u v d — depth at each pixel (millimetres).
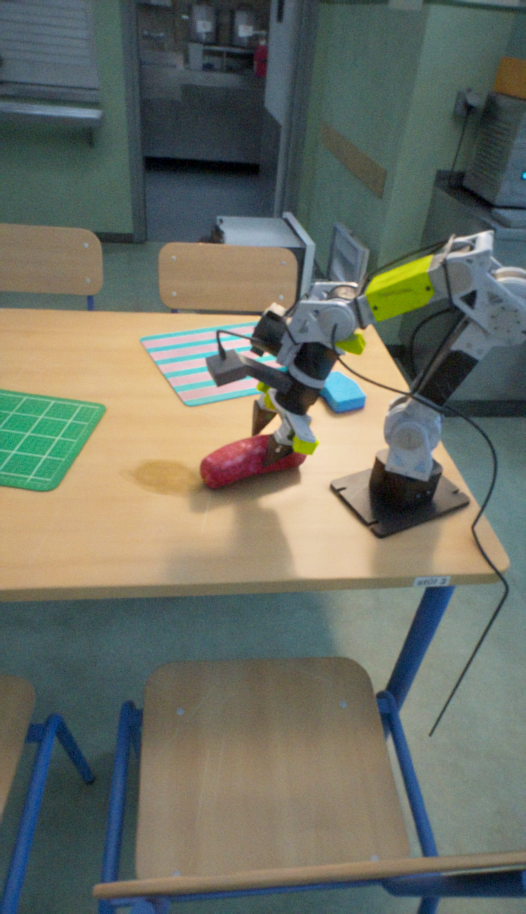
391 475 822
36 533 756
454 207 2240
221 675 944
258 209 4929
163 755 834
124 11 3186
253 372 753
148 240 4039
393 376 1180
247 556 756
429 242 2476
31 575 700
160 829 758
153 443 932
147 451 914
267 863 738
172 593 720
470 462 2263
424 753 1331
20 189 3674
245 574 731
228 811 782
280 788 812
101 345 1179
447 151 2354
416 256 2615
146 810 775
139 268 3606
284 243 2545
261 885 456
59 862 1103
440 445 997
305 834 768
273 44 4063
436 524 836
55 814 1167
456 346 694
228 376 731
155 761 826
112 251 3808
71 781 1219
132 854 1123
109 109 3467
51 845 1124
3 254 1511
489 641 1596
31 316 1257
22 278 1540
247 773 824
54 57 3416
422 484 819
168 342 1207
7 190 3669
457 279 638
